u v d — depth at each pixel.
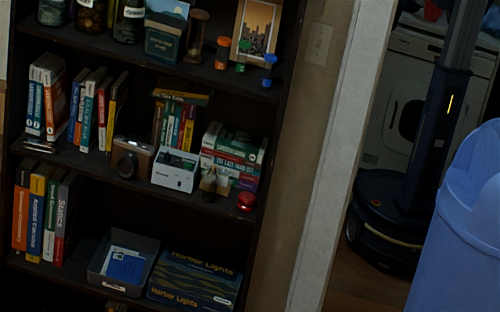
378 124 4.178
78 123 2.237
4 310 2.413
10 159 2.197
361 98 2.284
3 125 2.335
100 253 2.420
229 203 2.180
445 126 3.395
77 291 2.658
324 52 2.265
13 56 2.054
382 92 4.111
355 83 2.270
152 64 2.009
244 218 2.132
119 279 2.352
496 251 2.390
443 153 3.454
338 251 3.688
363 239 3.620
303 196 2.448
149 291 2.307
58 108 2.256
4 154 2.160
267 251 2.540
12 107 2.127
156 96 2.216
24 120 2.248
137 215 2.511
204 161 2.256
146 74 2.329
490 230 2.388
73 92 2.214
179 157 2.204
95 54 2.330
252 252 2.152
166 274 2.339
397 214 3.546
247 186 2.266
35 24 2.053
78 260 2.396
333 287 3.421
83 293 2.657
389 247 3.548
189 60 2.056
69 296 2.671
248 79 2.063
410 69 4.043
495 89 4.082
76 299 2.671
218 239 2.497
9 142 2.160
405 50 4.005
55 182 2.257
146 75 2.330
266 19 2.133
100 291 2.298
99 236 2.537
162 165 2.146
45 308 2.706
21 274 2.518
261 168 2.291
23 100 2.204
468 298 2.484
